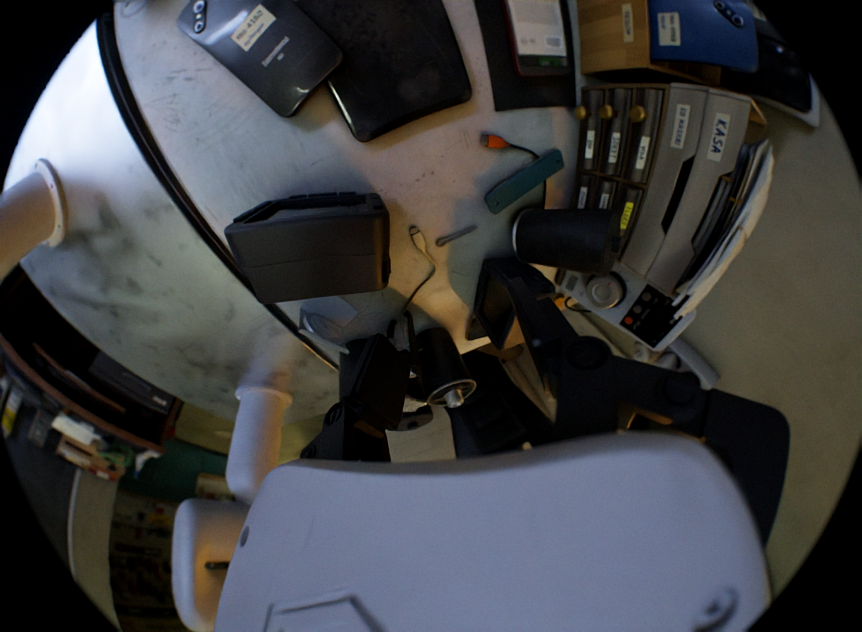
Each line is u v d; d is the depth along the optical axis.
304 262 0.123
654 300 0.224
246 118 0.104
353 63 0.101
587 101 0.148
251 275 0.114
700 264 0.134
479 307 0.336
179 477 1.253
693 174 0.097
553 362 0.050
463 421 0.905
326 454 0.055
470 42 0.109
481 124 0.168
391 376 0.095
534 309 0.058
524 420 0.728
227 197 0.138
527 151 0.194
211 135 0.099
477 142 0.180
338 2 0.061
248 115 0.103
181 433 1.479
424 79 0.123
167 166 0.110
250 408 0.304
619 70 0.100
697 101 0.058
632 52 0.075
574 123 0.180
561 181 0.235
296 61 0.082
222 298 0.209
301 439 2.280
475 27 0.099
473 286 0.322
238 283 0.207
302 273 0.128
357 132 0.141
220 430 1.644
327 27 0.074
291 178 0.153
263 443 0.277
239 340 0.259
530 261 0.251
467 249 0.271
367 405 0.076
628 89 0.106
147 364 0.208
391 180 0.186
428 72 0.119
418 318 0.333
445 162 0.188
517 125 0.174
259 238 0.101
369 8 0.070
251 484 0.217
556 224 0.194
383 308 0.296
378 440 0.076
